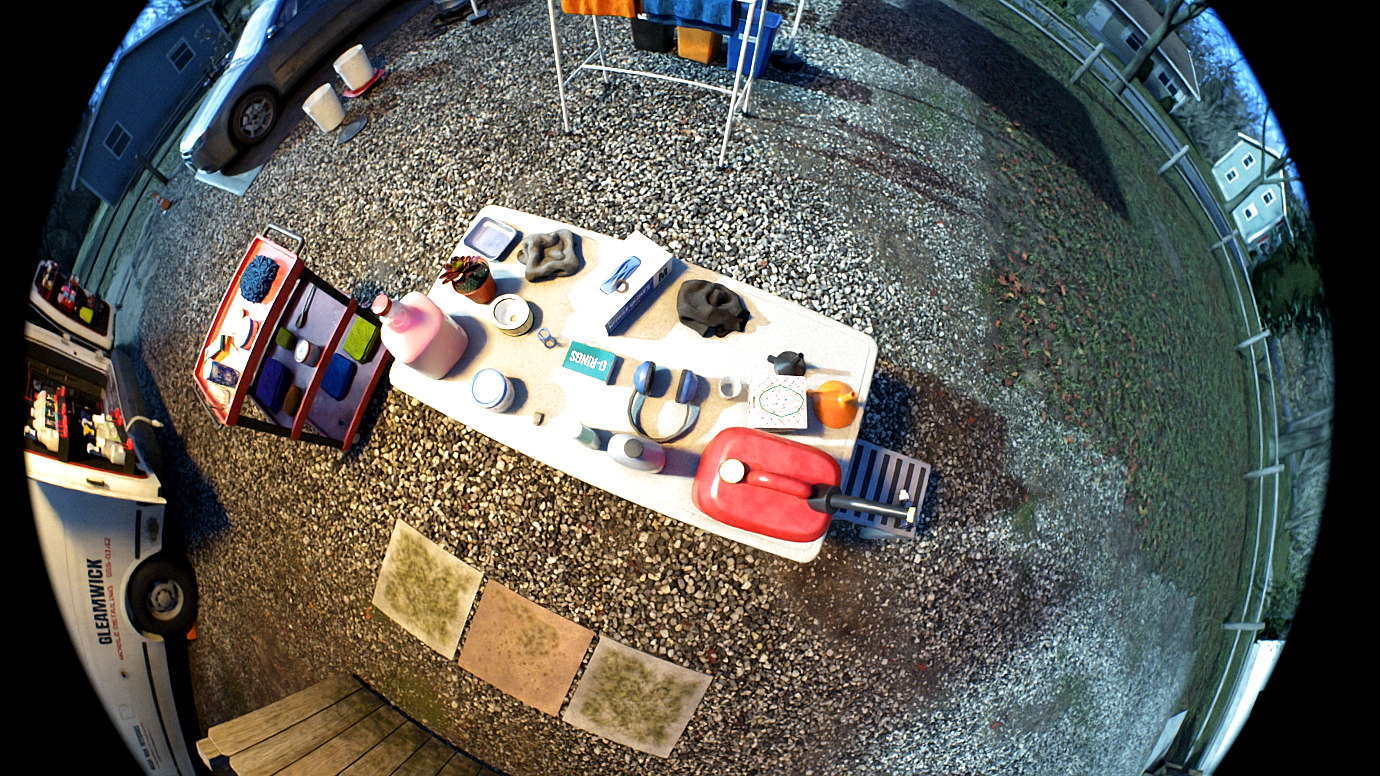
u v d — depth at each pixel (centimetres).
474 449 165.7
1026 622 149.9
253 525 146.0
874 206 202.5
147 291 181.7
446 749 120.3
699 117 213.9
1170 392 189.5
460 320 100.0
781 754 136.3
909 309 188.3
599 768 133.1
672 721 139.7
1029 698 136.4
